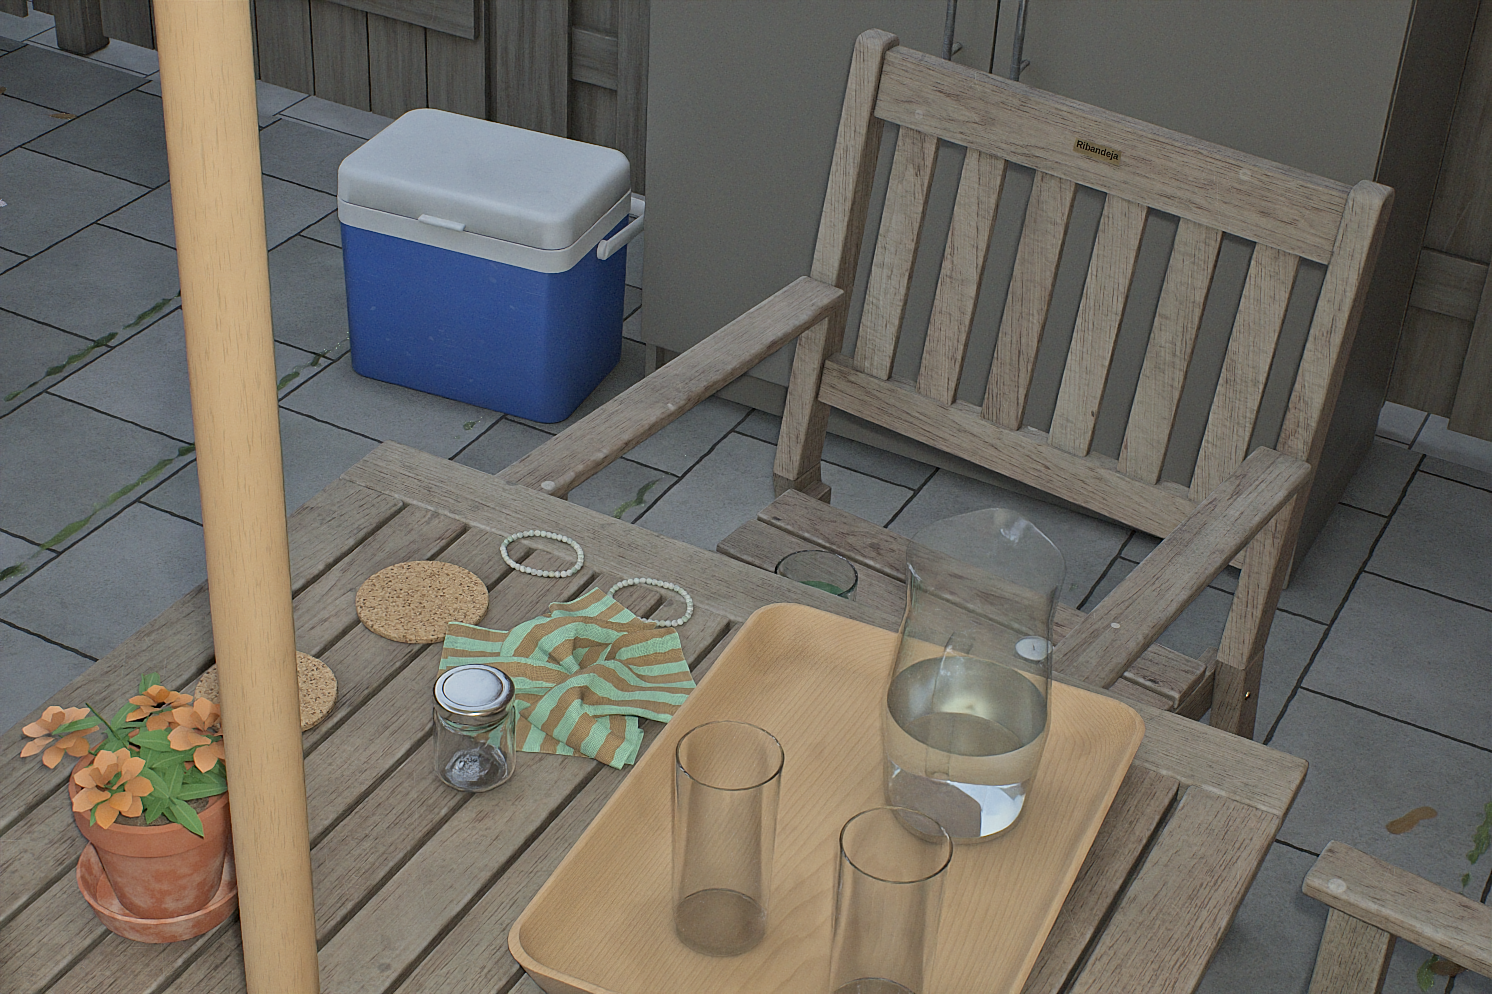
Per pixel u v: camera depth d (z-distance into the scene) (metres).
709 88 3.148
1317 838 2.694
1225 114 2.808
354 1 3.986
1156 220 2.920
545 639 1.673
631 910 1.476
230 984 1.414
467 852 1.523
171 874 1.419
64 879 1.482
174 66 0.927
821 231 2.389
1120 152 2.191
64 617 2.924
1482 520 3.280
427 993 1.416
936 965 1.449
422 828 1.540
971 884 1.512
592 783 1.587
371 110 4.118
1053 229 2.257
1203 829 1.578
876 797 1.580
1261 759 1.644
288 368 3.461
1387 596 3.111
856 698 1.669
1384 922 1.654
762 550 2.373
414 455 1.919
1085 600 3.068
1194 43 2.783
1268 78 2.760
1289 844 2.683
